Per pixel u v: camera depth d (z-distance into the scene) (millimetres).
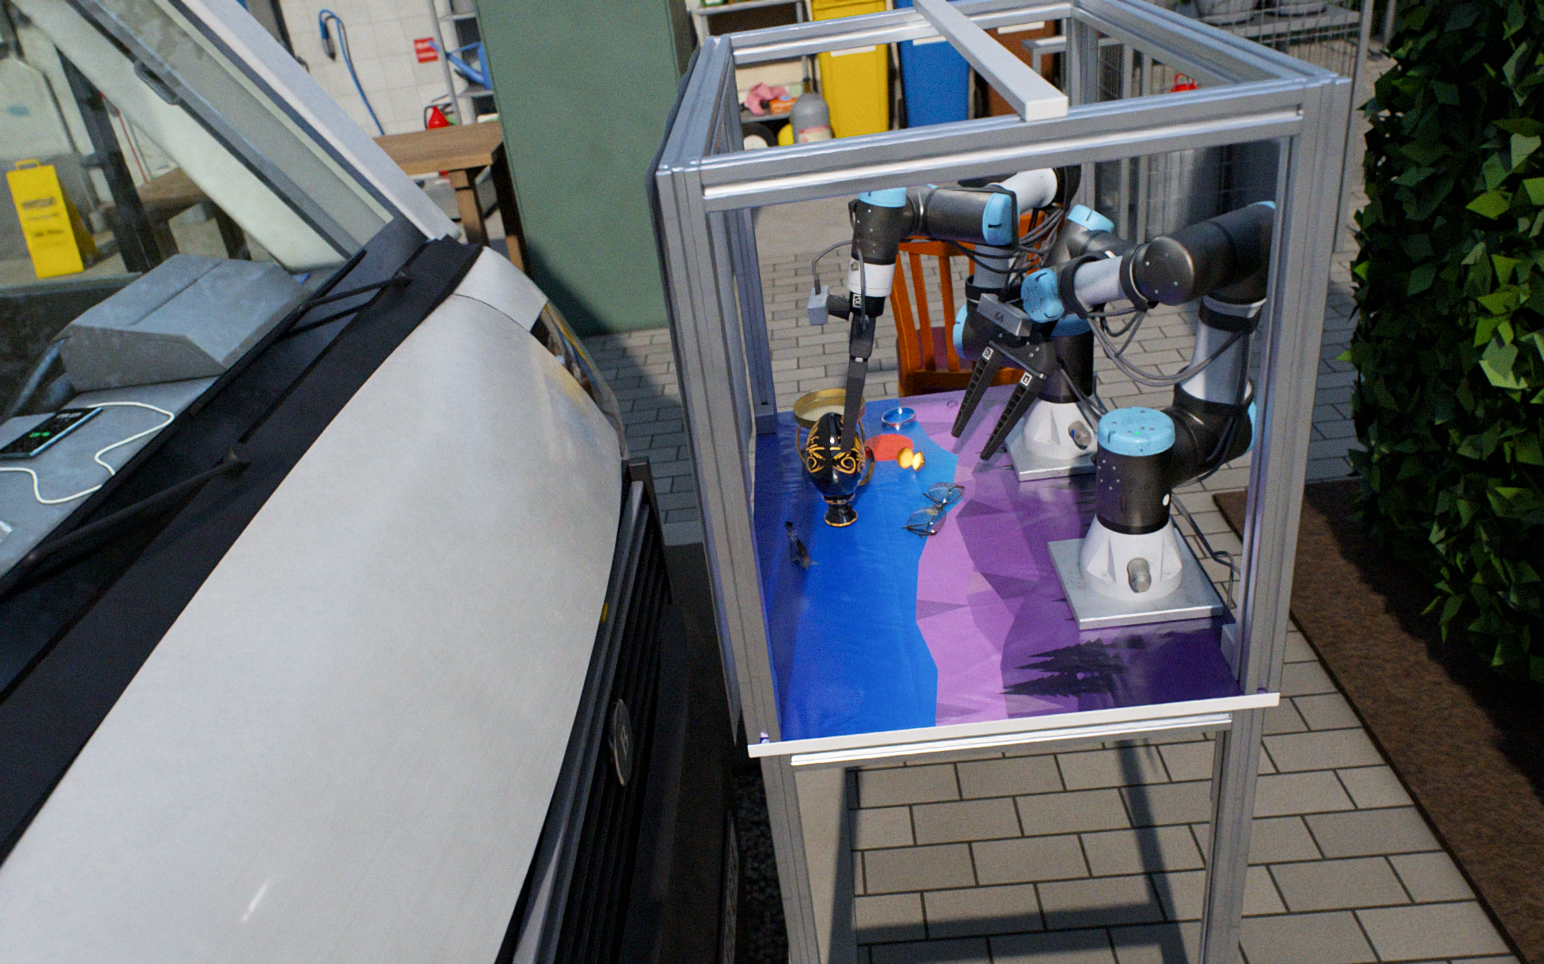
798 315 4425
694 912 1754
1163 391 3436
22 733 983
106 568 1156
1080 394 1643
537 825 1285
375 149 2219
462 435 1667
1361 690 2178
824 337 4188
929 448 1805
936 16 1447
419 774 1185
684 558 3055
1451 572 2076
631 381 4068
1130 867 1913
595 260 4385
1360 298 2341
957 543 1553
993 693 1275
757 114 6926
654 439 3621
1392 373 2249
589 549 1727
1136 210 4201
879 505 1671
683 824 1861
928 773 2168
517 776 1298
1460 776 1963
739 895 2142
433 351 1843
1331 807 1967
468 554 1470
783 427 1943
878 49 6331
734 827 2202
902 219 1436
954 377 2503
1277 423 1066
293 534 1324
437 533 1456
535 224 4323
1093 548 1383
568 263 4393
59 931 876
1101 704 1236
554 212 4300
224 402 1446
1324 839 1910
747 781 3363
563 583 1602
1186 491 2924
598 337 4512
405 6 7079
